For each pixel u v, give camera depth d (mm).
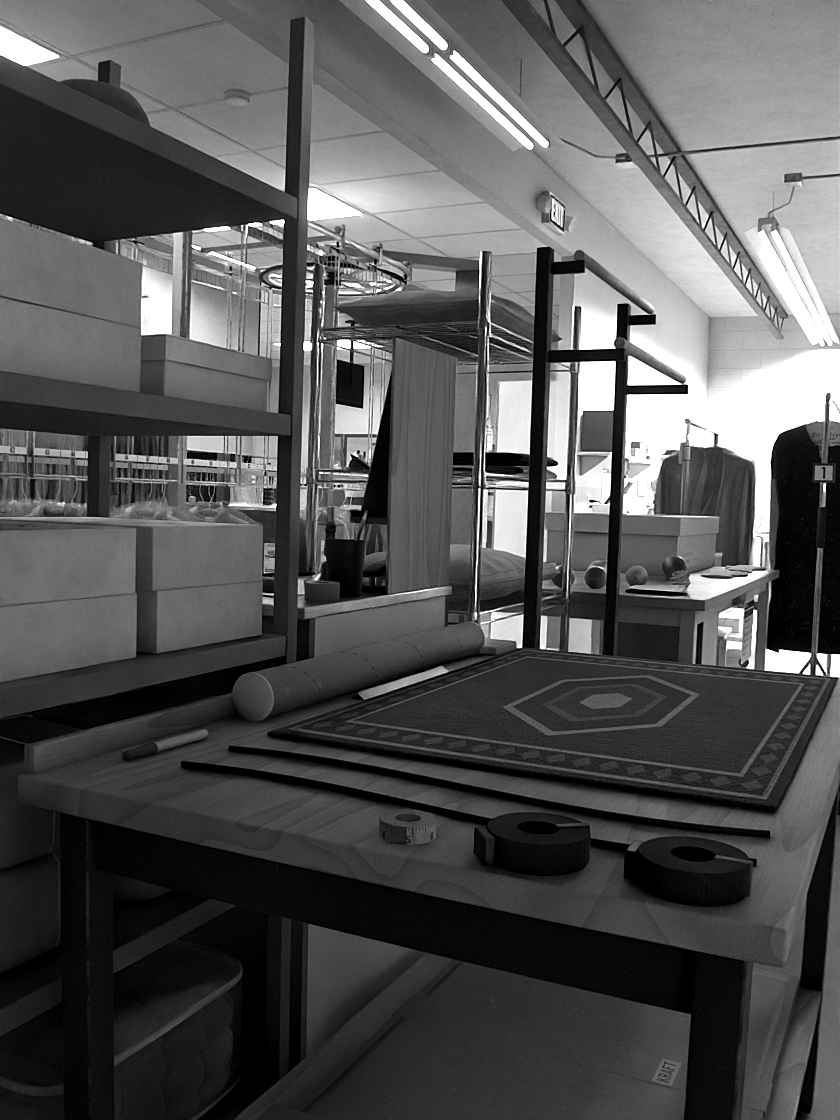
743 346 11102
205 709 1308
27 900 1201
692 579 3398
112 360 1258
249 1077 1655
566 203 6698
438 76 4252
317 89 4235
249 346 7965
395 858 857
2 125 1162
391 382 1866
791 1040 1628
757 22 4292
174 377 1364
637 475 8386
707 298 10197
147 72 4086
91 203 1485
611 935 820
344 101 4306
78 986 1067
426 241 6756
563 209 6497
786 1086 1492
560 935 839
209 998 1507
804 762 1210
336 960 1785
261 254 7255
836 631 4337
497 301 2259
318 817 950
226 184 1390
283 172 5368
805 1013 1719
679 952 796
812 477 4199
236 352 1482
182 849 1010
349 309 2331
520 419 7259
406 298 2306
